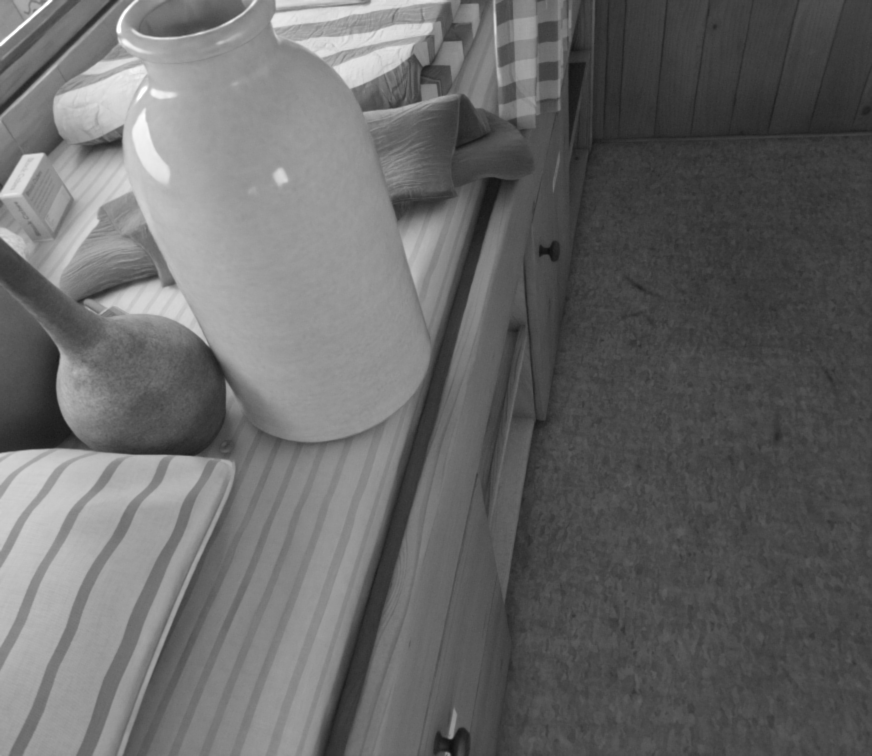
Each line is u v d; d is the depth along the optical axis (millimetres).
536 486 1420
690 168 1969
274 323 567
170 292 860
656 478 1393
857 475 1341
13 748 455
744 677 1156
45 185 952
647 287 1715
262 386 628
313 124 499
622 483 1397
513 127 967
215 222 504
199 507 575
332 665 586
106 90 1021
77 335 576
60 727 468
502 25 898
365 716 560
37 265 929
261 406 654
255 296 547
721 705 1136
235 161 484
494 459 1109
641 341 1613
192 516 570
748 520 1315
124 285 881
